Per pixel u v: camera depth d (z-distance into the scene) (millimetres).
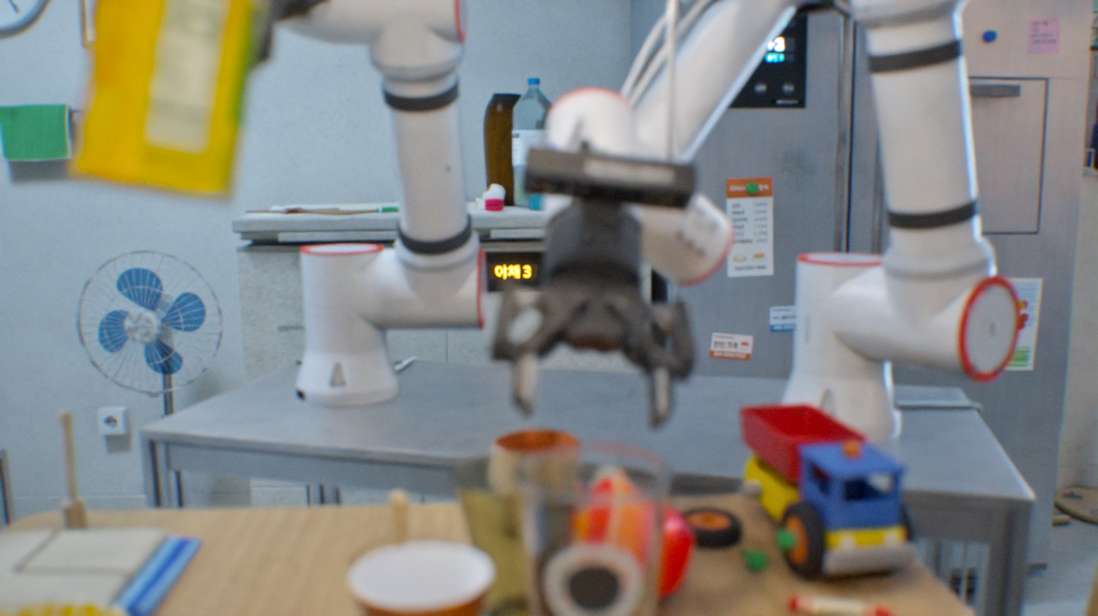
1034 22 1941
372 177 2649
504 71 2624
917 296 976
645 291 2087
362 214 2044
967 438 1098
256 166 2625
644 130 911
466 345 2083
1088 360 2869
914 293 977
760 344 2019
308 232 2001
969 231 957
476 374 1459
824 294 1097
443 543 794
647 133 909
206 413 1240
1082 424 2902
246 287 2033
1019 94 1936
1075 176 2001
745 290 1998
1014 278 2029
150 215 2628
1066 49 1955
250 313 2043
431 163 1148
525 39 2613
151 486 1182
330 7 1016
